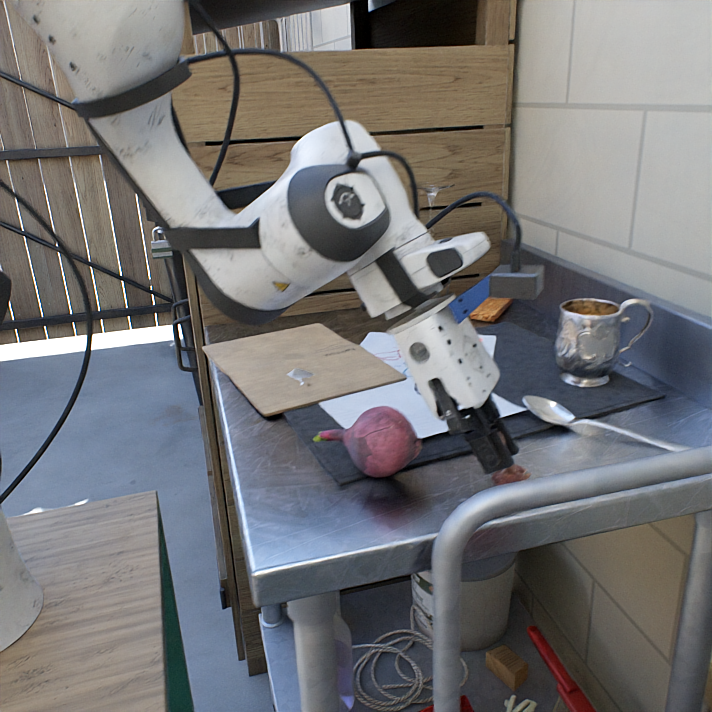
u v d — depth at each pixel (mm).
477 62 1225
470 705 1135
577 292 1074
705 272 881
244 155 1174
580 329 863
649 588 1090
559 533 657
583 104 1086
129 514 891
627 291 956
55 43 503
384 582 1588
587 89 1071
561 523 654
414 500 672
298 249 549
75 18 480
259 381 944
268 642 1344
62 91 3264
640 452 741
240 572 1472
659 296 972
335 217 546
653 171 950
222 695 1536
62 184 3403
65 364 3488
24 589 713
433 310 634
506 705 1186
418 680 1230
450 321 650
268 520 651
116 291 3651
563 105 1140
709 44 827
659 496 675
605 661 1251
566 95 1128
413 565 623
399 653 1286
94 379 3287
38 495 2343
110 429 2785
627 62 973
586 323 857
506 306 1215
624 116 994
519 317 1178
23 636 698
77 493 2344
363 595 1456
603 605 1231
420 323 626
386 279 624
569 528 659
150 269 3658
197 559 1985
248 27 3376
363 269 633
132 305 3700
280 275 576
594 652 1285
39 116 3275
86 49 495
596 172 1076
